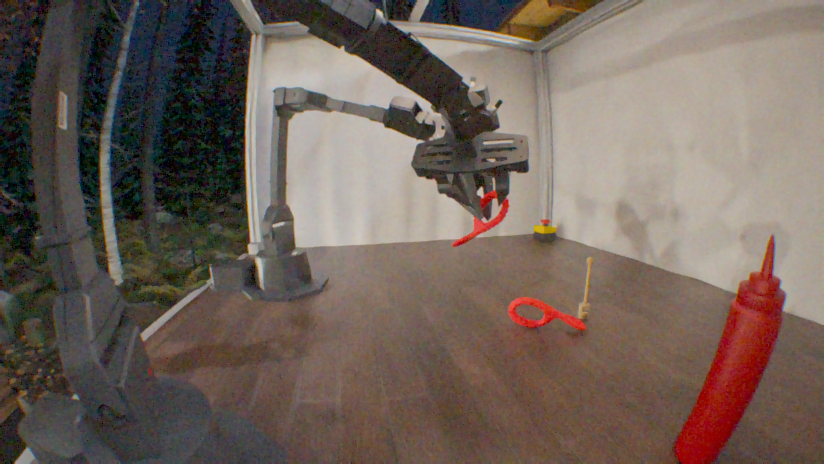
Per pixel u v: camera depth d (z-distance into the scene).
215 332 0.423
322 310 0.545
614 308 0.486
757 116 0.336
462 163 0.360
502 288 0.644
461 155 0.359
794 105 0.222
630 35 0.674
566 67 1.020
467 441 0.236
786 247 0.288
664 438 0.176
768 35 0.229
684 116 0.555
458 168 0.359
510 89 1.163
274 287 0.609
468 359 0.382
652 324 0.400
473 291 0.635
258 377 0.324
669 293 0.508
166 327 0.409
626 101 0.762
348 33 0.207
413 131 0.574
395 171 1.121
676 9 0.470
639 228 0.772
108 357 0.112
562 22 1.816
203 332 0.417
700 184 0.540
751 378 0.103
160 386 0.170
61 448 0.067
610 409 0.243
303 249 0.689
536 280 0.682
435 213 1.177
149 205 3.544
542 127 1.179
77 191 0.108
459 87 0.266
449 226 1.193
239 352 0.376
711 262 0.513
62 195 0.086
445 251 1.001
